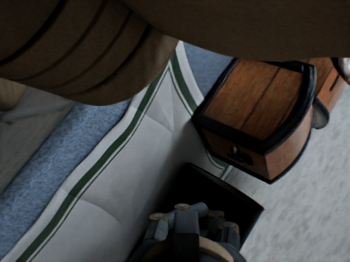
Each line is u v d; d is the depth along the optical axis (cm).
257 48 9.3
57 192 24.0
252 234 51.2
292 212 50.8
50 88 12.7
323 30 7.6
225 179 52.3
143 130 29.3
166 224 24.7
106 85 13.0
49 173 22.9
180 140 35.4
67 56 10.7
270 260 48.6
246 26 8.0
